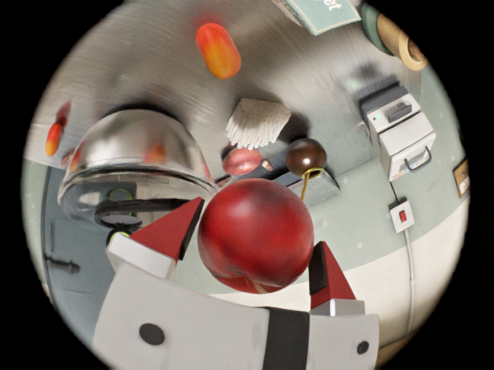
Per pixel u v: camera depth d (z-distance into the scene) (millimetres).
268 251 80
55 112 150
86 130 228
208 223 96
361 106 320
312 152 363
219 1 120
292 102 306
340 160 565
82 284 794
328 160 548
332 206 694
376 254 547
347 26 152
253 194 95
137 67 176
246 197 94
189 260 1154
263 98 288
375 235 566
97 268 969
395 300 435
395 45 116
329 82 268
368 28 134
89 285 842
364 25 135
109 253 57
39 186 701
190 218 88
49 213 752
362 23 135
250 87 262
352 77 255
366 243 582
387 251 521
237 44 188
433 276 336
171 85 224
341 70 241
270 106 290
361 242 596
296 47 200
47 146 159
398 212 500
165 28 138
